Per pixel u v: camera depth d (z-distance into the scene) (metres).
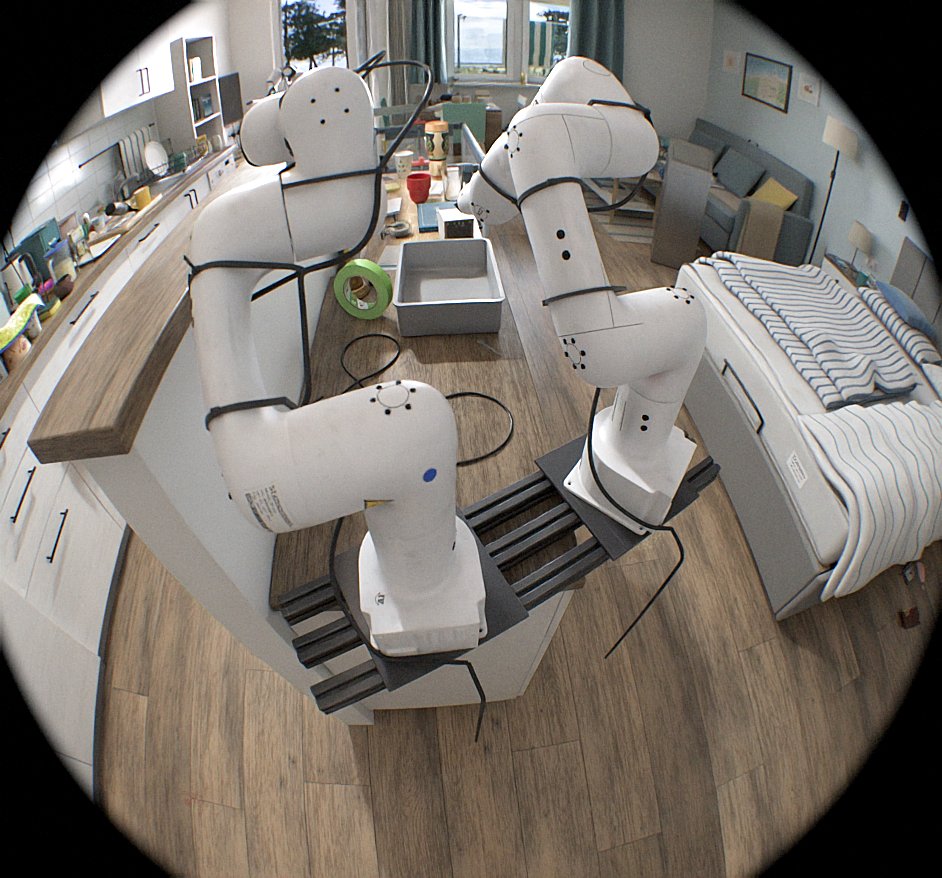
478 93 3.501
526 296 2.474
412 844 0.888
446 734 1.110
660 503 0.524
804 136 2.285
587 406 1.919
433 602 0.432
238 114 3.087
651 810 0.915
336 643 0.480
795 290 1.630
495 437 0.719
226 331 0.283
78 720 0.803
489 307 0.848
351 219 0.327
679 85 3.385
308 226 0.316
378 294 0.877
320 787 0.983
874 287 1.981
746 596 1.332
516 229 3.093
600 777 1.005
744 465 1.432
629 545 0.553
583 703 1.157
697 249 3.093
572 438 1.803
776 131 2.613
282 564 0.575
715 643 1.237
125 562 1.394
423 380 0.804
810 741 0.936
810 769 0.867
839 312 1.557
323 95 0.263
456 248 1.026
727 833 0.807
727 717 1.068
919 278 1.541
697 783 0.945
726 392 1.519
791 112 2.306
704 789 0.927
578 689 1.187
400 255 0.962
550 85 0.395
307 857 0.828
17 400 0.791
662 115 3.690
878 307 1.702
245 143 0.358
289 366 0.732
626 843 0.856
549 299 0.398
